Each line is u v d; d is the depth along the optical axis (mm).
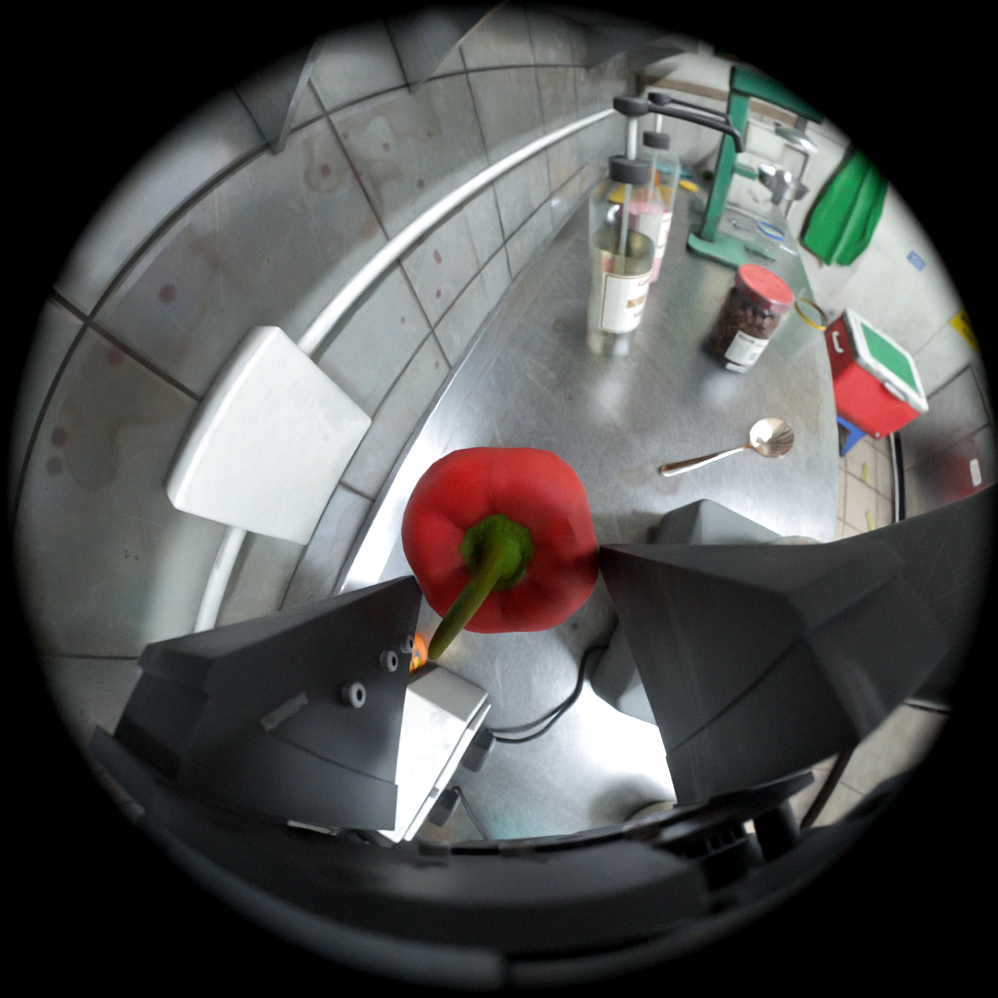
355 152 128
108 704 77
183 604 152
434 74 111
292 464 185
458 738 235
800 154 345
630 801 255
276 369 146
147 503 116
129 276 59
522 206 350
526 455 106
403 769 228
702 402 390
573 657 328
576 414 416
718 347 389
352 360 242
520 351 465
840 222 450
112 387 76
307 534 219
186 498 117
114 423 84
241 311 134
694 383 401
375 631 78
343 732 50
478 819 275
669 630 57
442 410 390
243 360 131
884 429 753
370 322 240
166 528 132
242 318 137
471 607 94
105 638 86
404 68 89
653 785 257
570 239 530
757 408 372
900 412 624
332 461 219
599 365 435
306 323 184
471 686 325
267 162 86
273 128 66
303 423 181
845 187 313
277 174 97
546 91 219
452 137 182
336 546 314
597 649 305
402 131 142
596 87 293
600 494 379
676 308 449
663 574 59
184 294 95
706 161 615
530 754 298
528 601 111
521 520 107
